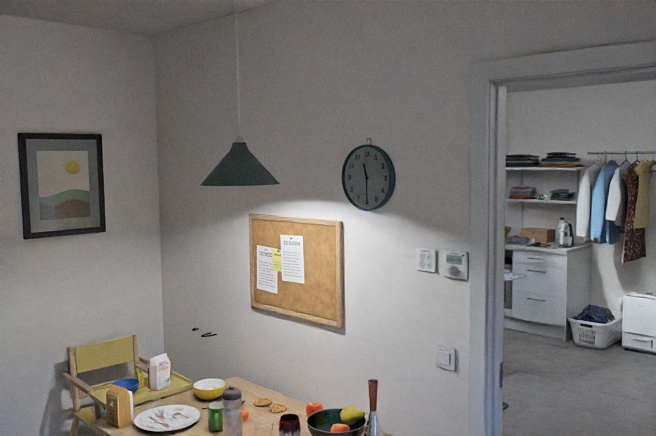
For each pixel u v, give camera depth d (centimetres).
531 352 596.3
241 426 240.7
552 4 196.7
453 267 225.3
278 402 284.8
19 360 317.4
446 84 225.7
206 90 327.3
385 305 252.9
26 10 295.5
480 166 216.9
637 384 510.2
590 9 188.7
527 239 664.5
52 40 320.4
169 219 361.1
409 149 239.1
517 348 609.2
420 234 238.3
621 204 593.4
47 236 321.2
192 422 259.3
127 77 349.9
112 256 349.3
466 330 227.1
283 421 243.2
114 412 259.5
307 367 287.9
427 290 237.9
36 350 323.0
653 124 610.2
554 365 558.7
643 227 588.8
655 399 478.7
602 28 186.7
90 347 326.7
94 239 341.5
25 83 312.3
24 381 319.6
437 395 238.1
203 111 330.5
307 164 278.5
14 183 311.2
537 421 441.9
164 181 362.0
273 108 291.7
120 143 349.1
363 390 264.6
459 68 221.5
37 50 315.5
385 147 247.1
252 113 302.6
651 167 567.7
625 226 626.5
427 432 242.6
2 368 311.9
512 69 206.2
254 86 300.1
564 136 672.2
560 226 670.7
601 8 186.5
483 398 222.6
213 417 253.8
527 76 204.0
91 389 305.0
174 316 364.7
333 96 264.7
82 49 331.4
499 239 220.4
